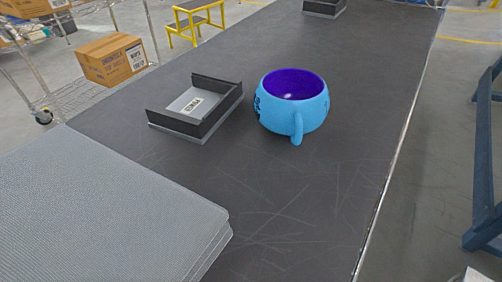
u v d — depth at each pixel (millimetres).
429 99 2253
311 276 254
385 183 334
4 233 261
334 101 457
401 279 1233
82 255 243
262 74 529
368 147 376
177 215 271
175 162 363
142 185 300
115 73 2086
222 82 453
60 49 3125
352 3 827
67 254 244
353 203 311
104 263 238
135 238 255
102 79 2068
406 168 1716
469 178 1646
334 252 271
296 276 255
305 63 557
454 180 1637
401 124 411
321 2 731
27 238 256
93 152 338
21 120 2158
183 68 551
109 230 261
